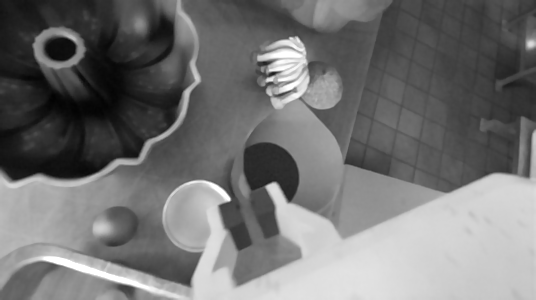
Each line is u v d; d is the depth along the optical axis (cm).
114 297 29.2
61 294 30.7
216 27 42.0
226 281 9.9
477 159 168.5
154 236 34.2
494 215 9.1
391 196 64.1
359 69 47.2
